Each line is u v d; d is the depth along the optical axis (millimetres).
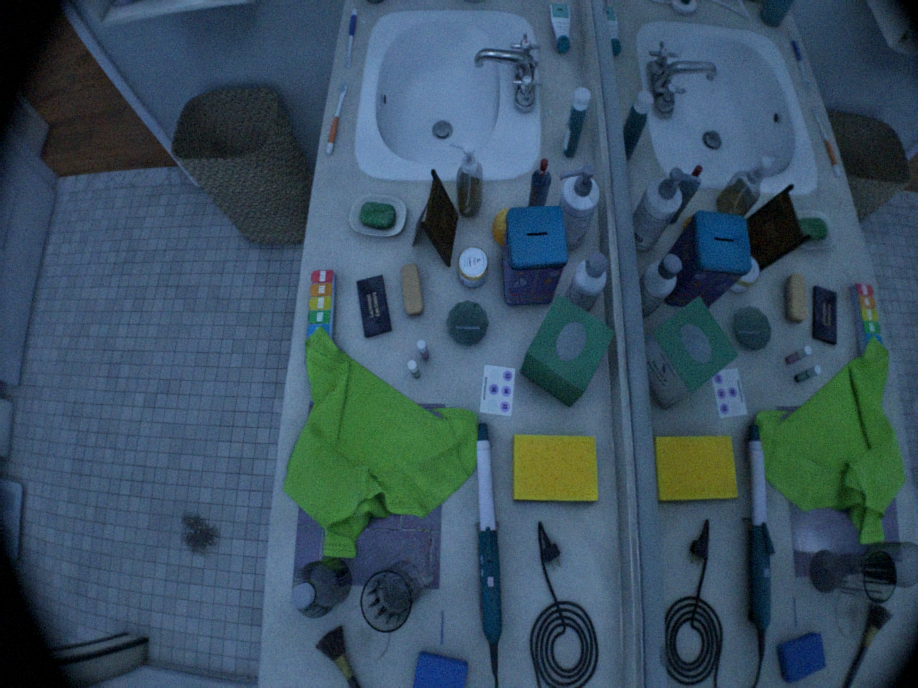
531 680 731
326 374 859
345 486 796
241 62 1424
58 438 1671
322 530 797
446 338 900
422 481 809
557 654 743
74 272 1884
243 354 1781
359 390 867
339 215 977
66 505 1597
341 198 989
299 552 785
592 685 729
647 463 714
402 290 928
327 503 782
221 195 1588
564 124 1048
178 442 1679
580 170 778
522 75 1025
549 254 770
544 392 870
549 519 806
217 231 1937
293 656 737
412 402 861
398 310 916
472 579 777
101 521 1586
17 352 1729
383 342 897
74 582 1514
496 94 1141
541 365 767
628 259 822
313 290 899
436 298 924
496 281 935
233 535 1588
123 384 1741
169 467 1652
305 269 940
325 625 753
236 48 1373
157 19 1245
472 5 1159
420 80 1241
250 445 1681
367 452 833
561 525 803
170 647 1470
